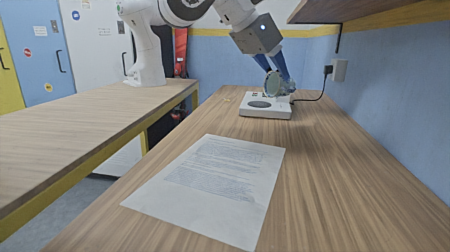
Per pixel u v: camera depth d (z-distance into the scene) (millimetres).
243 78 2006
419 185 399
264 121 702
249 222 307
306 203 347
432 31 419
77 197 1680
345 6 534
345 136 603
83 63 1540
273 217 318
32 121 580
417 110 442
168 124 2056
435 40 410
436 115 392
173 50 2048
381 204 349
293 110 824
